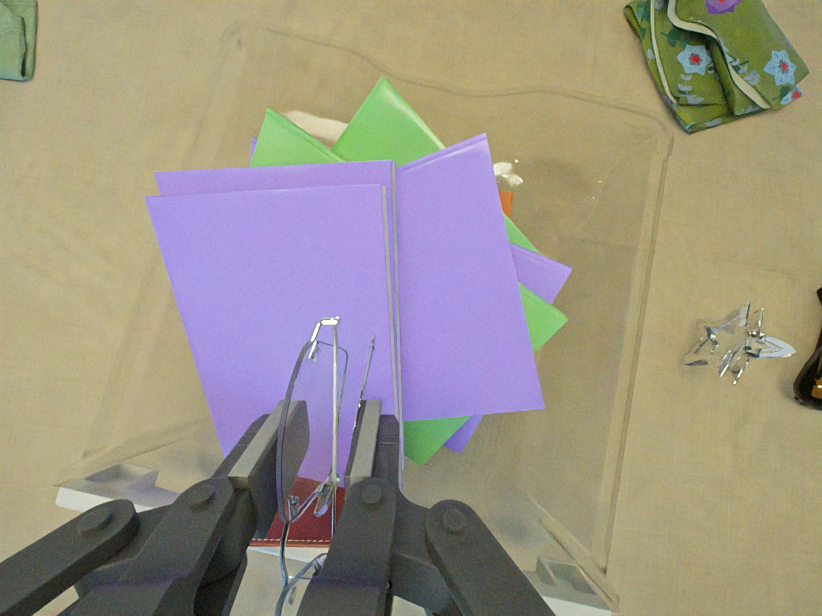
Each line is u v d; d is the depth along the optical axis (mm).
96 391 317
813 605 329
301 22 362
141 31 353
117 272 329
